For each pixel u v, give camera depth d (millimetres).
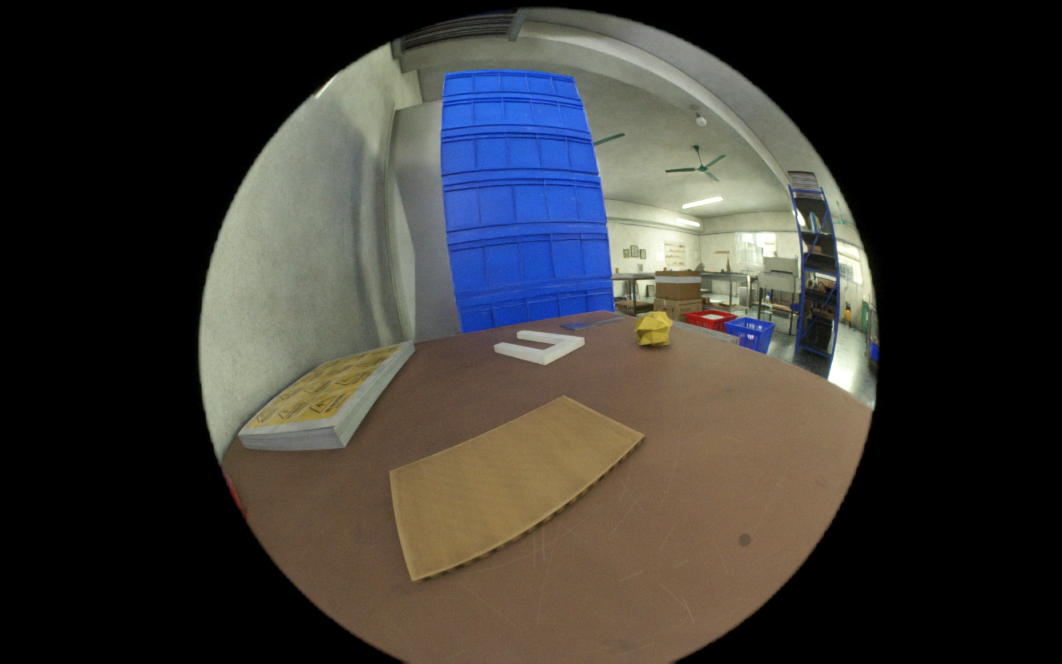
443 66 655
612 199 5388
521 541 64
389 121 603
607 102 1477
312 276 351
